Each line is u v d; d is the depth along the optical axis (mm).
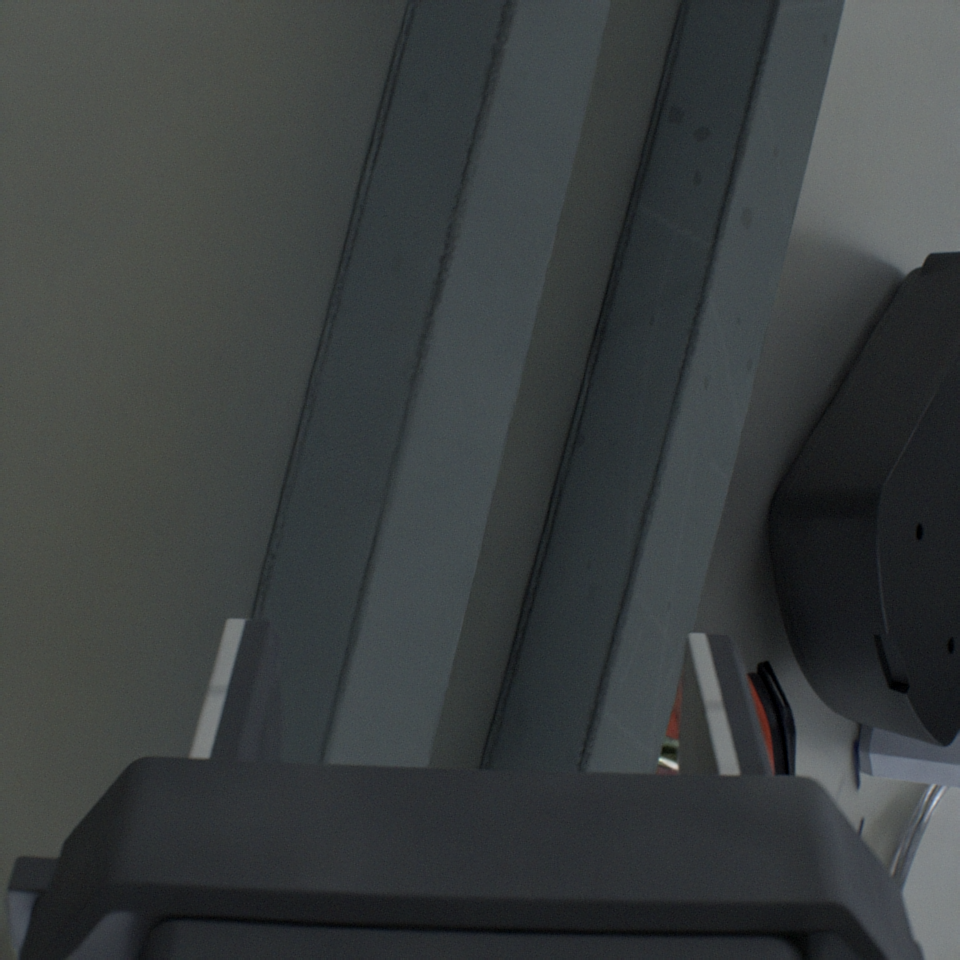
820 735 725
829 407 685
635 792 217
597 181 553
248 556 456
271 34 438
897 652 631
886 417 652
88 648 418
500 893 201
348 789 215
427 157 456
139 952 200
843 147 676
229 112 431
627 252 562
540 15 458
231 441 446
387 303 454
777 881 203
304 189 455
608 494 542
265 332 451
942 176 750
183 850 205
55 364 400
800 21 562
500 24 451
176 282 425
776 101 556
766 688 645
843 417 671
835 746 738
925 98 728
